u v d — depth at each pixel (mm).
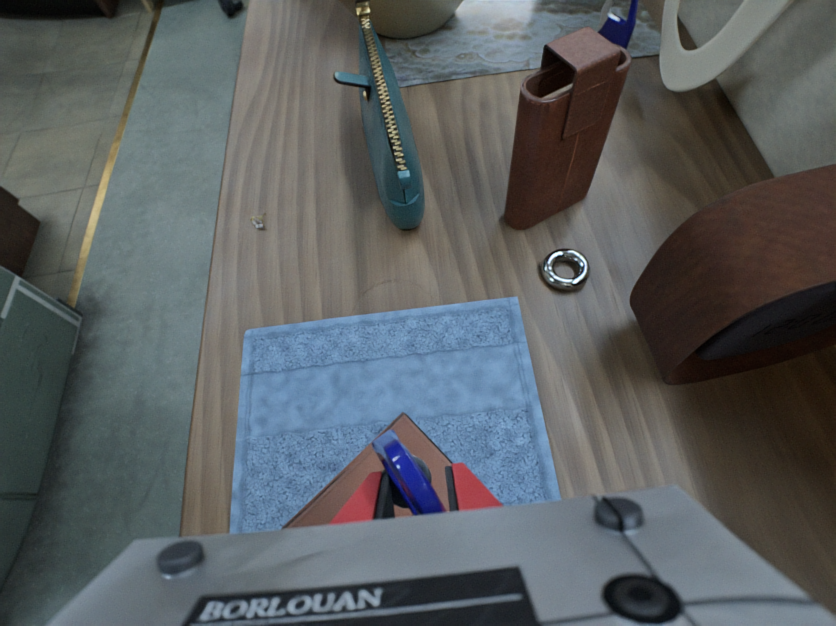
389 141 282
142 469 1069
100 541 1005
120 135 1602
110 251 1371
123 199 1460
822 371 276
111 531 1012
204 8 1916
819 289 194
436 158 383
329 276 343
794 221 184
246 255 359
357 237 356
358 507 110
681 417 273
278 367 310
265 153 406
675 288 222
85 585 968
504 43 436
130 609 53
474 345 302
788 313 211
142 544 68
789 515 245
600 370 291
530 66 418
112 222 1422
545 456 268
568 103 250
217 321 335
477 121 396
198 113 1604
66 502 1051
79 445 1110
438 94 416
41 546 1014
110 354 1214
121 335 1236
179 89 1680
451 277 332
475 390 289
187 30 1854
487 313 311
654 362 290
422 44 448
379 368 301
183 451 1078
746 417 269
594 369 292
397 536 63
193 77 1703
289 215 372
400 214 325
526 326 309
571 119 260
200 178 1462
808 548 238
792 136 325
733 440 264
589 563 52
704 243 203
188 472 289
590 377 290
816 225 181
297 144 406
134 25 1920
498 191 361
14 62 1867
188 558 60
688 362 281
